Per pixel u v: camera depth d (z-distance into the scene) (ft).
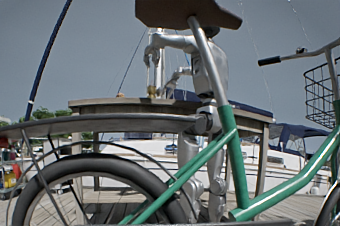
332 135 1.242
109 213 5.280
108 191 4.393
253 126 3.296
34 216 4.626
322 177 10.905
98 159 1.099
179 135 2.525
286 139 12.036
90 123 0.982
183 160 2.585
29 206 1.165
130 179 1.175
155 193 1.203
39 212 5.035
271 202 1.304
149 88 3.086
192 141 2.461
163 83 30.205
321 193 11.427
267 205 1.306
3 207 5.479
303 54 1.260
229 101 14.508
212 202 3.154
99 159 1.100
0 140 1.002
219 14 0.832
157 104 2.923
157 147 11.575
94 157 1.097
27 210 1.169
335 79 1.059
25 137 0.874
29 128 0.896
